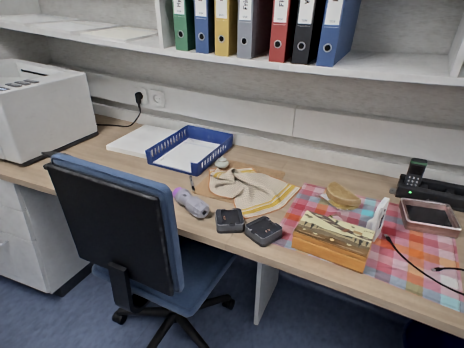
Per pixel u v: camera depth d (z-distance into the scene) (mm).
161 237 1010
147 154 1509
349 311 1812
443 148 1328
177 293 1289
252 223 1126
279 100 1558
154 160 1563
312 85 1469
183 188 1265
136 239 1073
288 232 1145
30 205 1554
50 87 1510
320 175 1478
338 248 999
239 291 1894
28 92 1435
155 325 1719
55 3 1860
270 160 1592
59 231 1723
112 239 1137
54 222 1684
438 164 1404
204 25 1240
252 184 1352
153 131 1802
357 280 979
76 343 1651
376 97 1388
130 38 1436
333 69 1110
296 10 1192
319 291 1908
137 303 1335
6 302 1852
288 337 1676
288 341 1659
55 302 1842
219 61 1262
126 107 1962
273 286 1877
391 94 1363
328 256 1027
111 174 1015
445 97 1300
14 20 1634
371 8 1278
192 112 1728
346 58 1231
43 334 1695
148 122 1914
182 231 1153
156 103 1785
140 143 1672
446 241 1134
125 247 1126
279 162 1576
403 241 1126
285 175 1473
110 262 1203
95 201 1068
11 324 1745
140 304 1331
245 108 1592
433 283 983
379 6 1266
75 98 1627
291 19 1162
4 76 1712
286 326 1724
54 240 1711
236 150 1677
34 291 1905
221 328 1706
